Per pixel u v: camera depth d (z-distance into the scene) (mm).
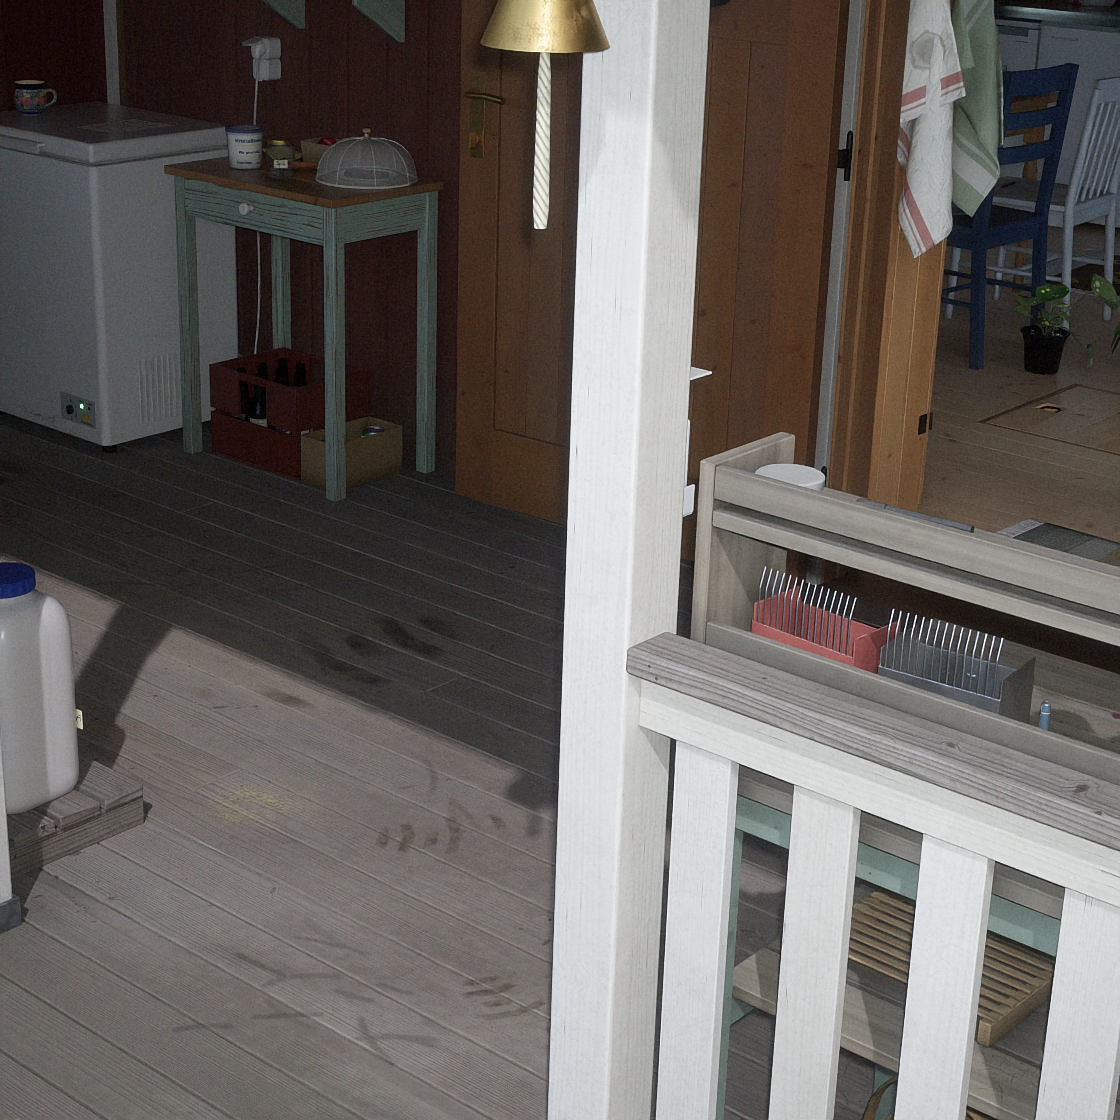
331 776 3841
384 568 4865
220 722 4046
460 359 5224
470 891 3458
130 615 4546
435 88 5278
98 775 3636
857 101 4466
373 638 4466
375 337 5632
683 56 1997
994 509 5407
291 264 5798
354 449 5379
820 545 2067
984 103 4855
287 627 4509
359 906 3401
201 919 3347
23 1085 2904
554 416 5095
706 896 2235
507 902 3428
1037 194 7207
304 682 4237
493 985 3190
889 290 4954
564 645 2232
